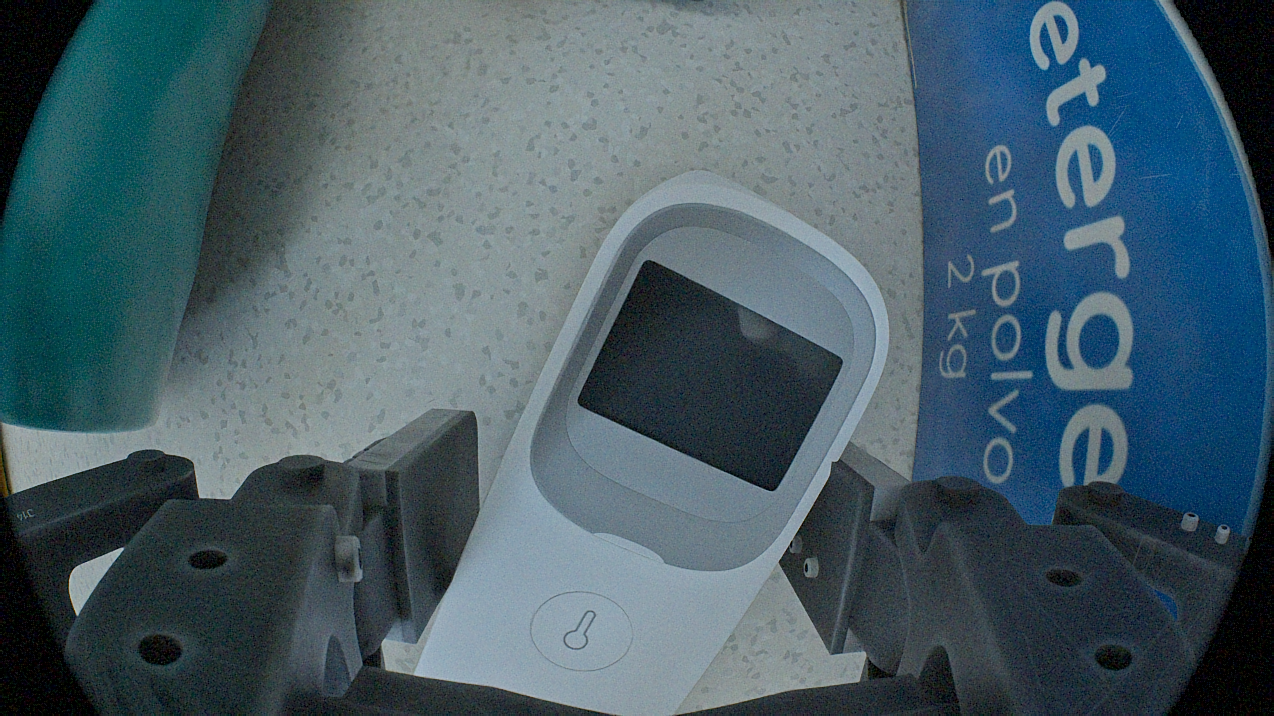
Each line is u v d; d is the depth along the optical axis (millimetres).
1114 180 62
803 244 66
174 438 99
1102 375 66
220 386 101
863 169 121
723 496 72
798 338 69
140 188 55
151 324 65
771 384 70
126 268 56
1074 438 71
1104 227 65
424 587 66
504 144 111
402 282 107
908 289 121
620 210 113
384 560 57
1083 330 71
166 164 60
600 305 67
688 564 72
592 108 114
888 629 52
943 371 110
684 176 79
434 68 110
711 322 68
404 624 61
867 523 61
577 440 70
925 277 120
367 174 107
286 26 106
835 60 122
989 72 92
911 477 119
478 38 112
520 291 110
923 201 121
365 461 61
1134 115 55
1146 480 54
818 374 70
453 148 110
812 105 120
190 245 74
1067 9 65
